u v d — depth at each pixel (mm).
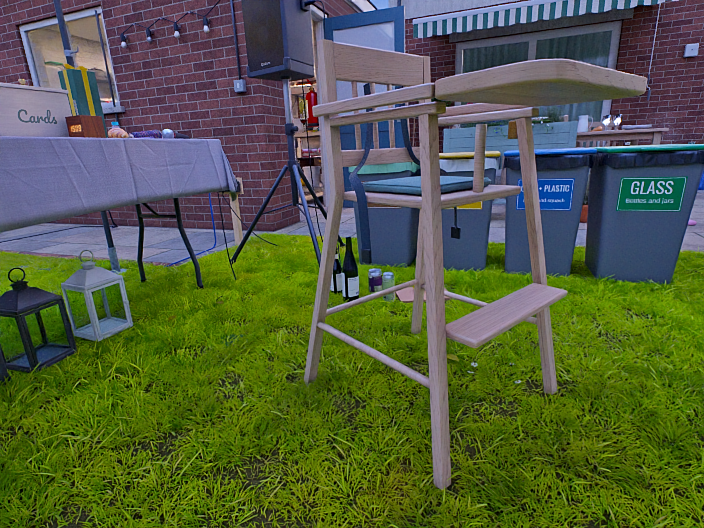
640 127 4124
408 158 1095
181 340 1471
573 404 1020
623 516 711
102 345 1408
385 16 3948
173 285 2048
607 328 1412
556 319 1509
